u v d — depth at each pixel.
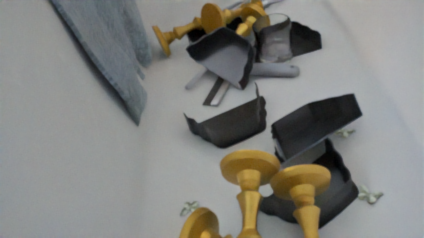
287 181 0.563
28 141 0.471
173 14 1.230
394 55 0.728
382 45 0.771
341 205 0.610
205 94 0.905
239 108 0.835
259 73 0.900
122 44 0.870
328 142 0.669
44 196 0.469
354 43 0.886
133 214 0.656
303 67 0.896
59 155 0.527
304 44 0.960
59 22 0.639
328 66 0.875
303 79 0.865
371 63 0.812
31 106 0.497
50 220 0.466
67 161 0.541
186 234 0.542
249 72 0.889
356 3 0.877
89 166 0.593
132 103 0.772
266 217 0.630
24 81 0.497
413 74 0.670
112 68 0.758
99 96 0.705
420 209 0.577
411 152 0.648
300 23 0.959
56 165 0.513
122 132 0.742
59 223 0.480
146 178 0.732
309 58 0.916
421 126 0.652
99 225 0.563
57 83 0.578
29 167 0.458
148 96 0.916
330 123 0.707
